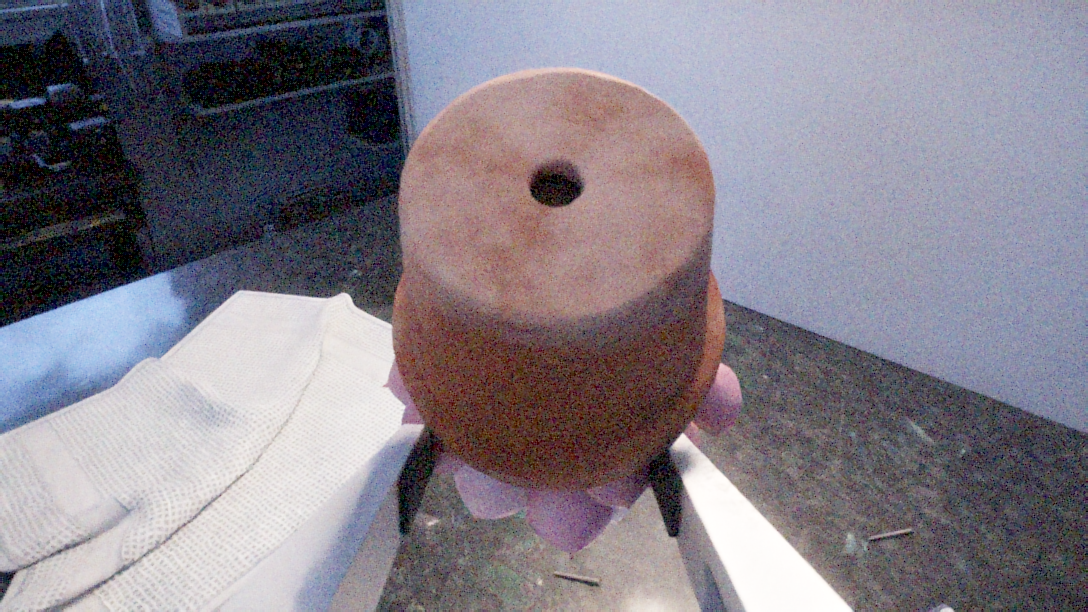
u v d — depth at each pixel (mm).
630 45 823
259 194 3089
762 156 761
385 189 3571
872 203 697
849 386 714
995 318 659
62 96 2108
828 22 659
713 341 151
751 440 646
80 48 2205
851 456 624
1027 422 659
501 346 108
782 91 717
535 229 108
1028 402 668
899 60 629
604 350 108
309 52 3023
